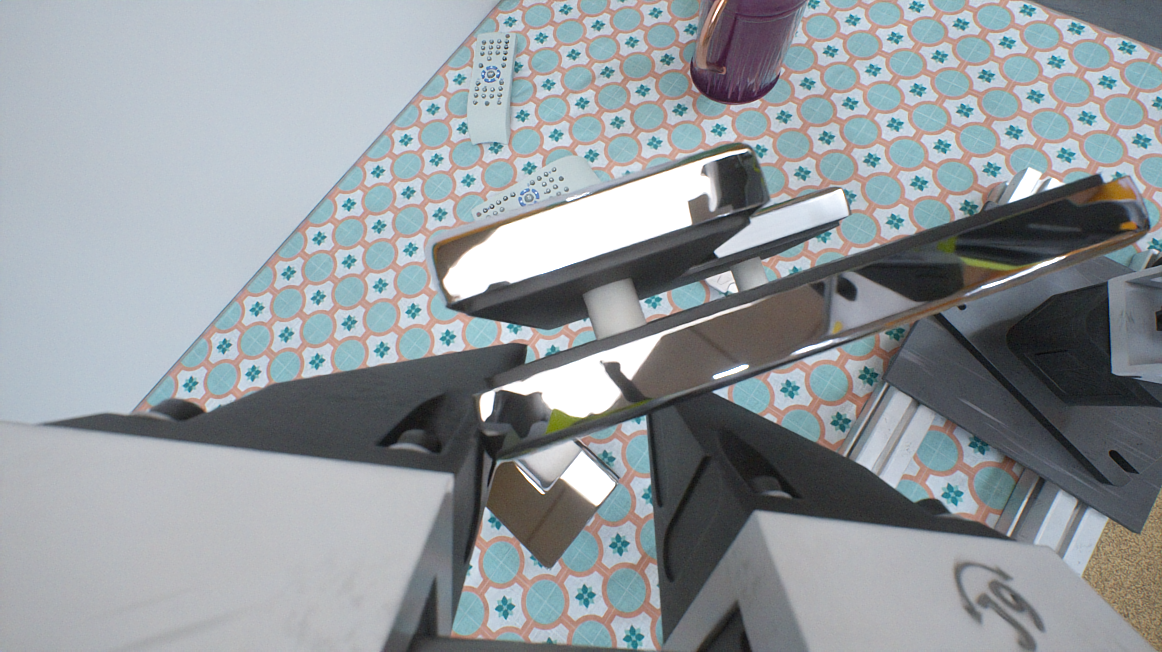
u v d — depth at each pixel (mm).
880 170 453
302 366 463
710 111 492
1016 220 56
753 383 412
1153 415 323
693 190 54
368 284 480
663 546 71
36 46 278
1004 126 452
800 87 488
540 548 361
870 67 486
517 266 52
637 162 485
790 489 54
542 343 442
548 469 398
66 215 336
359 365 456
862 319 54
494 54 512
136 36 312
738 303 55
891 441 357
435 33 514
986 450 378
